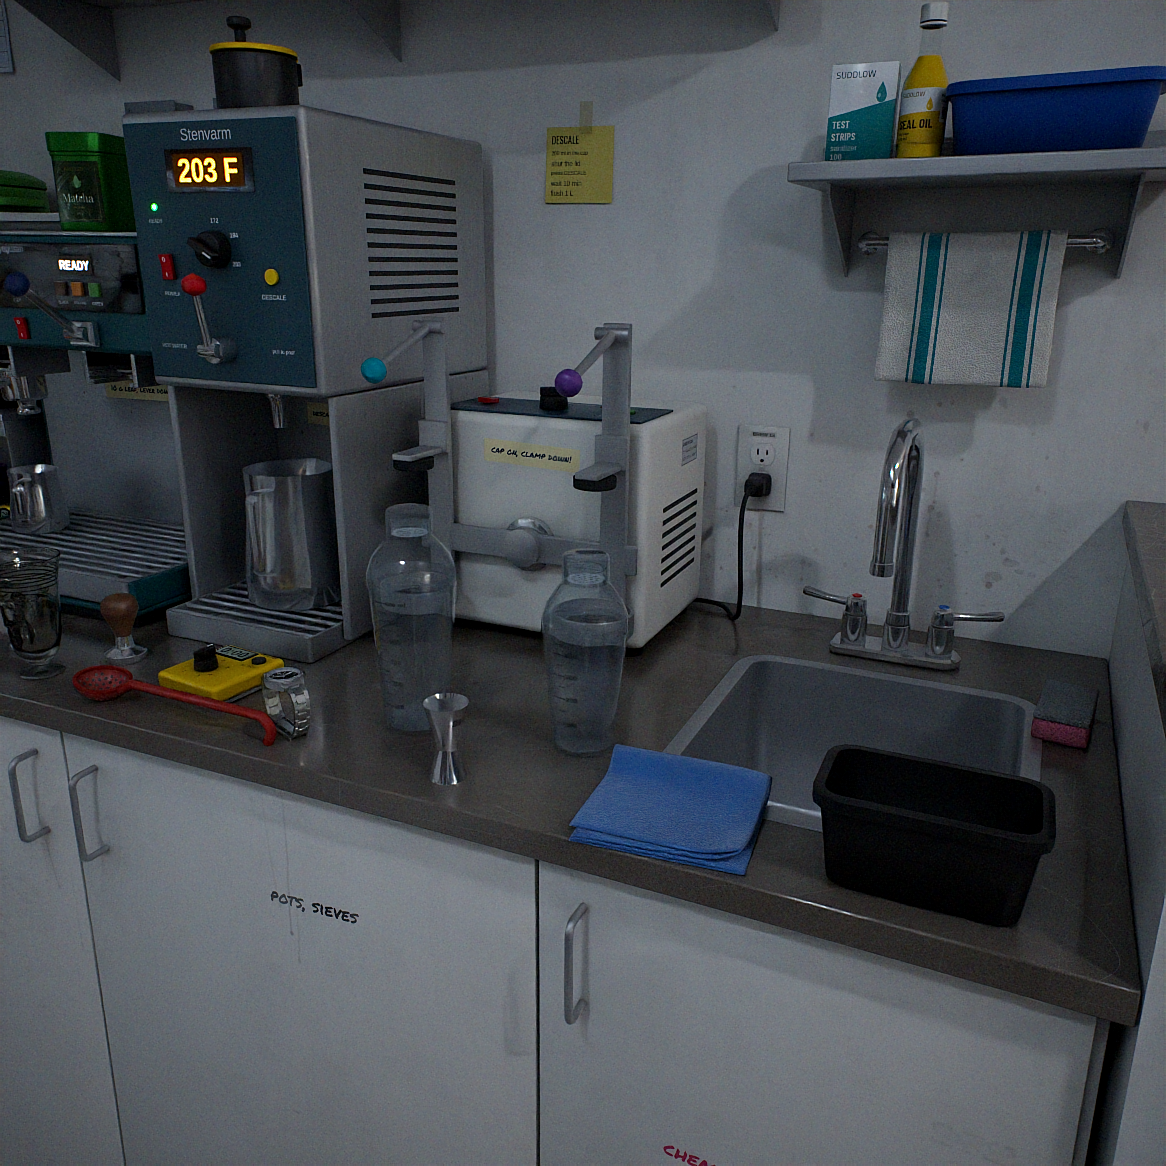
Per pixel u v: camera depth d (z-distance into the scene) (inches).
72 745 44.98
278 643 48.58
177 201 45.63
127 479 63.88
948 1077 31.18
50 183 70.14
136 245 49.31
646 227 53.58
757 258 51.62
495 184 56.49
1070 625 50.15
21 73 68.52
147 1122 50.54
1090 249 45.35
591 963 35.92
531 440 47.69
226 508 54.40
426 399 48.40
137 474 63.40
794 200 50.13
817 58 48.02
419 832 37.70
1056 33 43.95
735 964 33.35
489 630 52.65
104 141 51.96
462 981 38.86
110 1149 52.60
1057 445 48.20
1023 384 45.42
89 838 46.31
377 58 57.43
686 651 50.06
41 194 66.52
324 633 48.65
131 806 44.43
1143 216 44.40
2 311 54.37
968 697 45.43
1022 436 48.72
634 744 40.43
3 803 48.35
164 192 45.80
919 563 52.38
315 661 48.46
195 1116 48.69
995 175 40.15
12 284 47.95
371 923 40.11
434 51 55.89
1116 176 40.89
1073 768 38.95
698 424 51.56
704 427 52.55
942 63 42.08
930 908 30.32
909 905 30.59
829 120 44.09
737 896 31.67
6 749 47.08
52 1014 51.51
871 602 53.99
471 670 47.53
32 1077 53.90
